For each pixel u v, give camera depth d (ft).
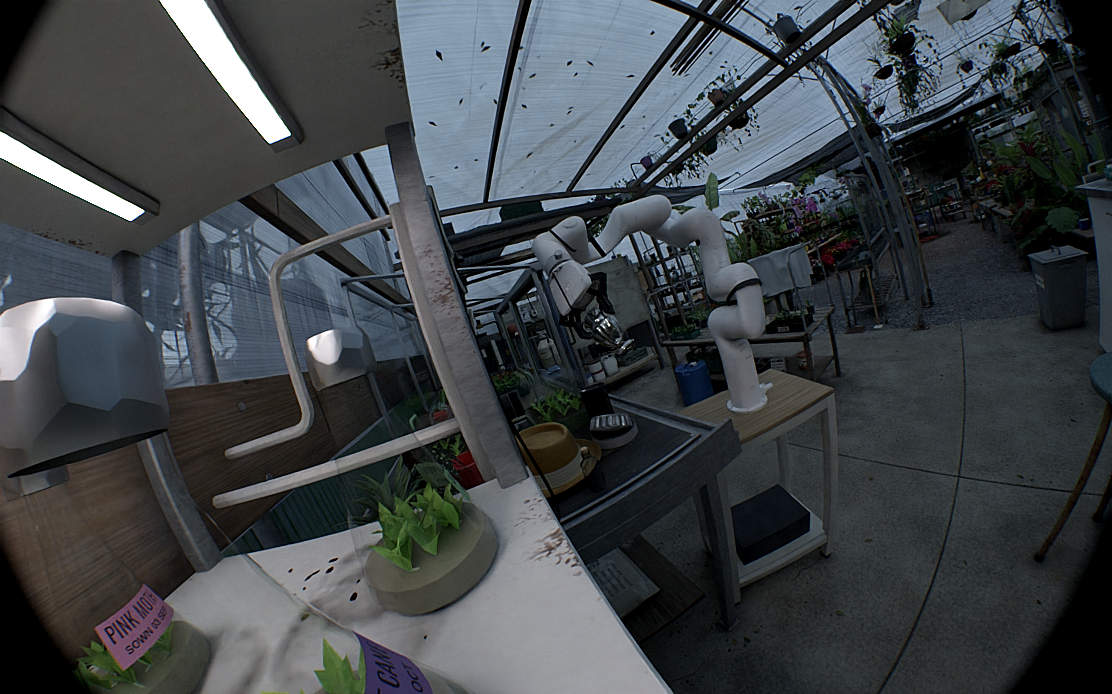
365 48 0.473
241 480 0.860
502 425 0.799
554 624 0.294
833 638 0.979
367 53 0.490
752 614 1.703
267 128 0.479
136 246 0.440
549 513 0.597
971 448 1.305
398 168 0.785
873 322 5.962
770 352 8.207
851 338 5.982
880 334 5.173
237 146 0.494
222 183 0.561
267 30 0.283
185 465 0.576
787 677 0.906
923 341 3.685
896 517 1.562
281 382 1.538
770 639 1.341
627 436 2.181
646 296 23.506
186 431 0.647
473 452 0.868
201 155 0.424
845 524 1.997
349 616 0.328
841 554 1.704
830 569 1.639
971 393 1.817
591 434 2.401
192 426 0.690
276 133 0.512
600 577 2.277
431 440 0.923
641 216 2.254
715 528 1.694
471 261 15.305
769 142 16.088
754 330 1.967
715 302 22.942
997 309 2.263
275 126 0.491
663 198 2.260
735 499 3.508
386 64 0.552
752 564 2.013
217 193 0.577
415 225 0.787
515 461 0.796
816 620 1.244
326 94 0.541
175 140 0.325
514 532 0.557
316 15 0.323
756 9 4.982
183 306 0.923
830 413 1.796
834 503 1.787
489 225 9.753
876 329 5.523
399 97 0.689
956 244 6.228
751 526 2.258
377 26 0.430
